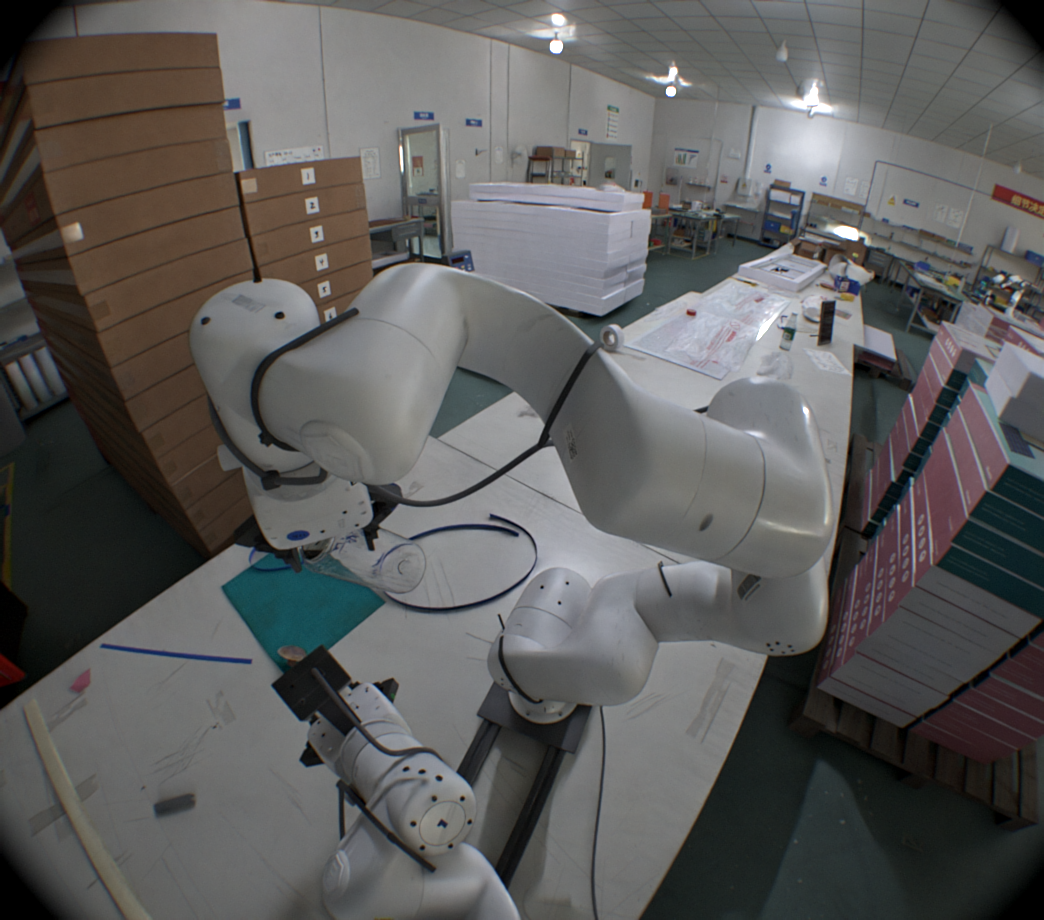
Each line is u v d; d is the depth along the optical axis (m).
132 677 0.670
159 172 0.905
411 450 0.200
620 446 0.218
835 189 8.346
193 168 0.993
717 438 0.224
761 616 0.309
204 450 1.398
